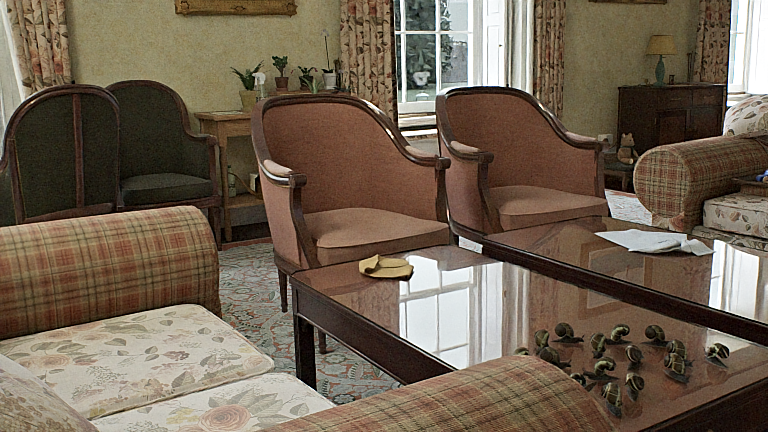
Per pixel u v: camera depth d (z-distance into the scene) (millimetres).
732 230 2993
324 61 4963
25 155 3014
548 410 839
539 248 2341
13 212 3103
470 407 819
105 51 4238
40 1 3875
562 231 2562
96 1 4168
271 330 2884
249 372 1477
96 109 3186
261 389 1364
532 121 3634
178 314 1789
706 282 1949
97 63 4227
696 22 6856
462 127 3556
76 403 1331
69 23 4115
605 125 6459
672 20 6681
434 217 2953
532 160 3639
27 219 3105
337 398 2285
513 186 3539
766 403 1390
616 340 1520
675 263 2134
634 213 4867
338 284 2012
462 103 3580
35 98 2968
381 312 1778
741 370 1401
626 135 5824
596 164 3346
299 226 2595
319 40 4918
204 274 1931
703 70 6785
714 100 6481
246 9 4569
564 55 6072
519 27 5785
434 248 2373
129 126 4268
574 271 2116
